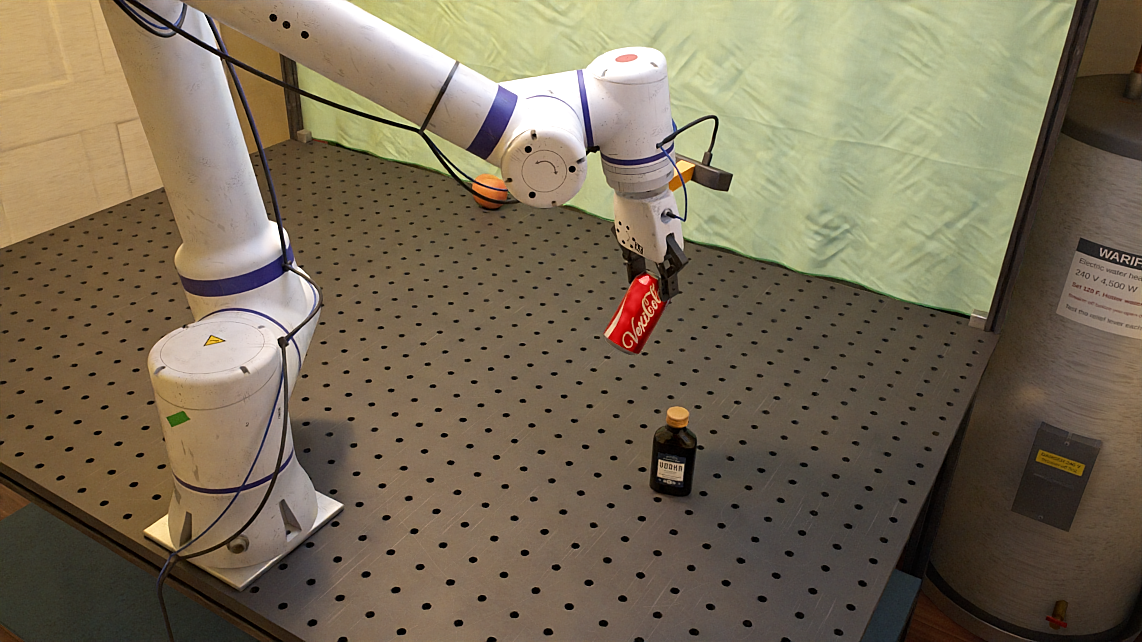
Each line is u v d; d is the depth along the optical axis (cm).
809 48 188.7
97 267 203.5
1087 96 194.3
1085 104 189.6
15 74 275.4
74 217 302.7
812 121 194.1
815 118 193.3
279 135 374.3
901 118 185.1
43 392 164.1
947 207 186.1
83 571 214.4
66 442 152.6
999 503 221.8
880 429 160.4
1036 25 165.8
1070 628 227.6
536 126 109.4
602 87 122.5
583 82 123.2
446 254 212.4
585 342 182.0
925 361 178.9
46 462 148.3
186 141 123.0
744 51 195.8
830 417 163.0
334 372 171.4
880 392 169.8
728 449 154.9
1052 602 224.5
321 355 176.0
